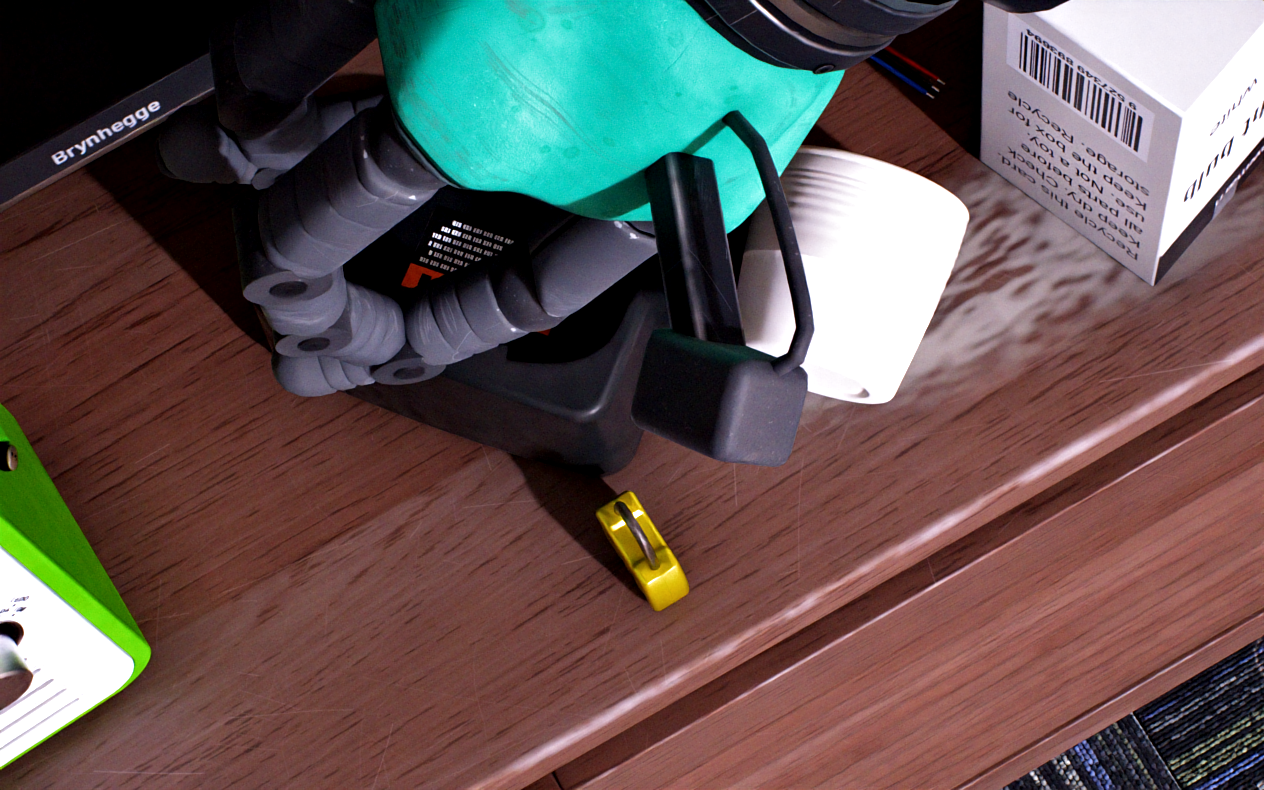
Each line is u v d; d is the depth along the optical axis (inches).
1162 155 28.59
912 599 32.09
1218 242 31.99
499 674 31.29
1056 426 31.47
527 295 21.15
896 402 31.82
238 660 31.75
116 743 31.59
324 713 31.40
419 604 31.70
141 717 31.66
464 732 31.11
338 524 32.17
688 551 31.51
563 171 17.97
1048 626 38.17
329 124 21.27
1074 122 29.61
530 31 17.24
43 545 27.70
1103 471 32.30
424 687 31.35
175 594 32.13
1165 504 35.39
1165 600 41.14
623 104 17.51
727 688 31.98
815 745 37.00
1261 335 31.54
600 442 30.82
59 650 29.37
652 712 31.64
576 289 20.74
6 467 27.62
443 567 31.82
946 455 31.52
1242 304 31.69
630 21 17.17
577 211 18.57
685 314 17.55
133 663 31.04
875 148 32.96
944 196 30.35
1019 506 32.29
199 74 31.22
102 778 31.46
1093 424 31.42
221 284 33.44
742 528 31.53
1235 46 27.64
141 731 31.60
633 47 17.25
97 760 31.55
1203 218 31.56
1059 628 38.35
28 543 26.96
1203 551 39.28
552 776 31.89
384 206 18.53
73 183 34.18
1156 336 31.69
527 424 30.77
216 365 33.08
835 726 36.37
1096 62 27.93
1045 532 32.56
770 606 31.17
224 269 33.51
